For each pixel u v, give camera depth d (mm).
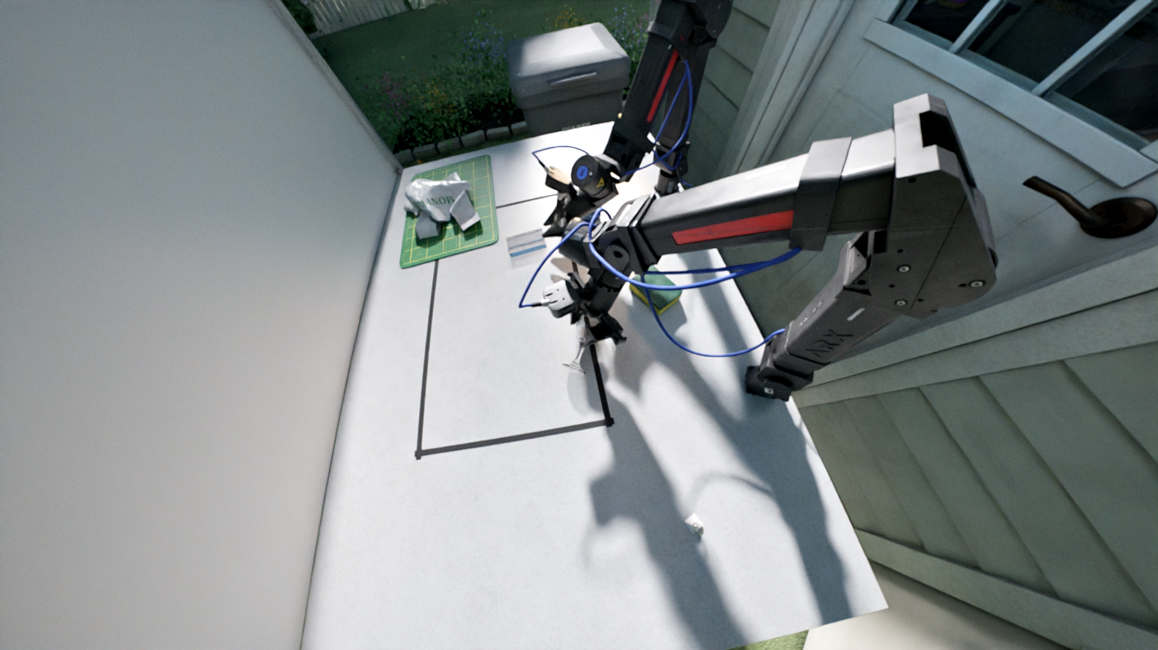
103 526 232
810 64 703
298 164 535
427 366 561
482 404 514
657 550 386
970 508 496
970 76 438
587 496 428
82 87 261
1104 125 338
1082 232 364
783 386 364
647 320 557
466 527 423
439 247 712
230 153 410
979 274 134
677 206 246
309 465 450
